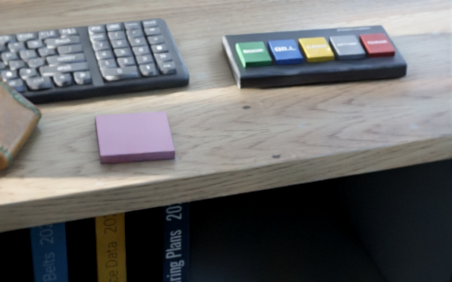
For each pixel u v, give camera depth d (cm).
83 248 152.0
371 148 123.8
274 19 146.9
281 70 132.4
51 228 137.3
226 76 134.9
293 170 122.1
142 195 117.9
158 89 132.0
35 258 139.0
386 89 133.6
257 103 130.2
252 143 123.5
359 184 167.5
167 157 120.4
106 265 142.9
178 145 122.8
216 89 132.4
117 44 135.7
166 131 123.0
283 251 167.5
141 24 140.3
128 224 161.1
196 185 119.3
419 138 125.4
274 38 138.6
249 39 138.2
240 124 126.5
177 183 118.4
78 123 125.7
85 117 126.7
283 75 132.1
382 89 133.6
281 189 180.0
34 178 117.1
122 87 130.2
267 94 131.8
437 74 136.9
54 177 117.3
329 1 151.6
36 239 137.5
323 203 177.3
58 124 125.4
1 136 118.4
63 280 142.1
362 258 166.7
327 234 171.1
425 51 141.4
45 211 115.3
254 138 124.3
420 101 131.7
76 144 122.4
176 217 139.5
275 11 148.7
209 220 173.0
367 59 135.2
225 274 162.9
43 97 128.2
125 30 138.9
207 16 147.0
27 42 135.3
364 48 137.2
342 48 135.7
